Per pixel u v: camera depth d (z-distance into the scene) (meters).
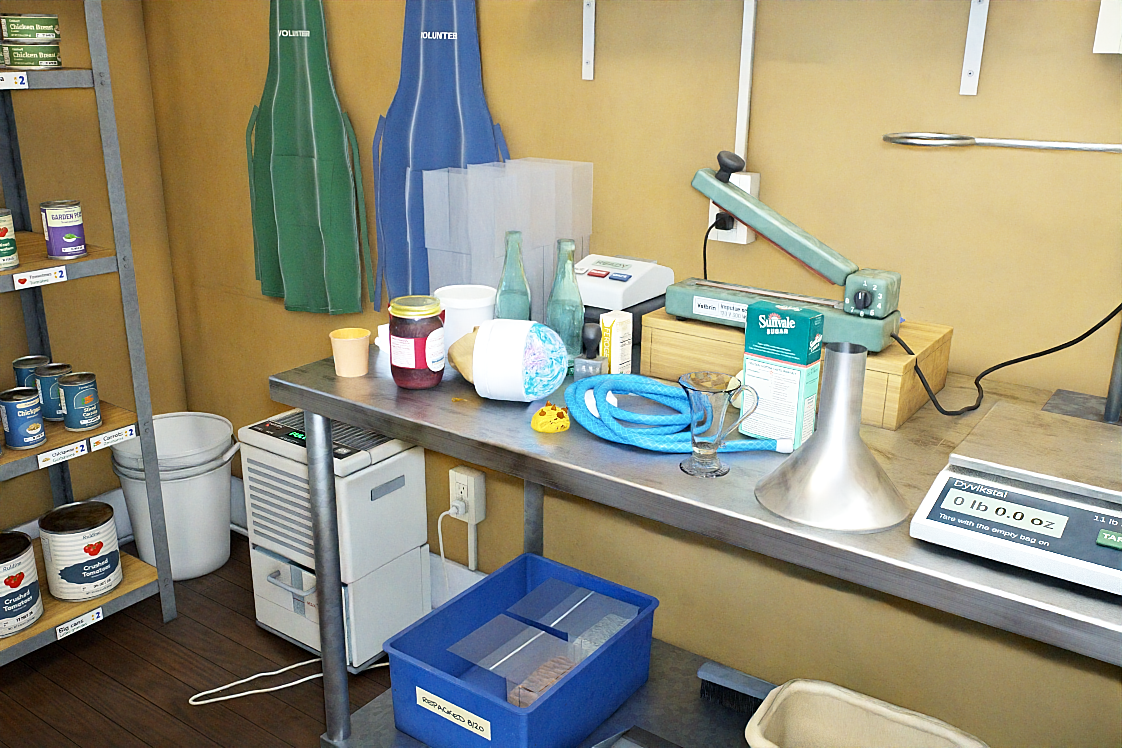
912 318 1.646
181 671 2.273
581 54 1.882
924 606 1.760
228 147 2.541
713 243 1.821
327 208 2.311
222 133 2.541
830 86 1.630
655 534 2.063
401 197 2.214
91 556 2.305
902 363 1.333
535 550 2.148
